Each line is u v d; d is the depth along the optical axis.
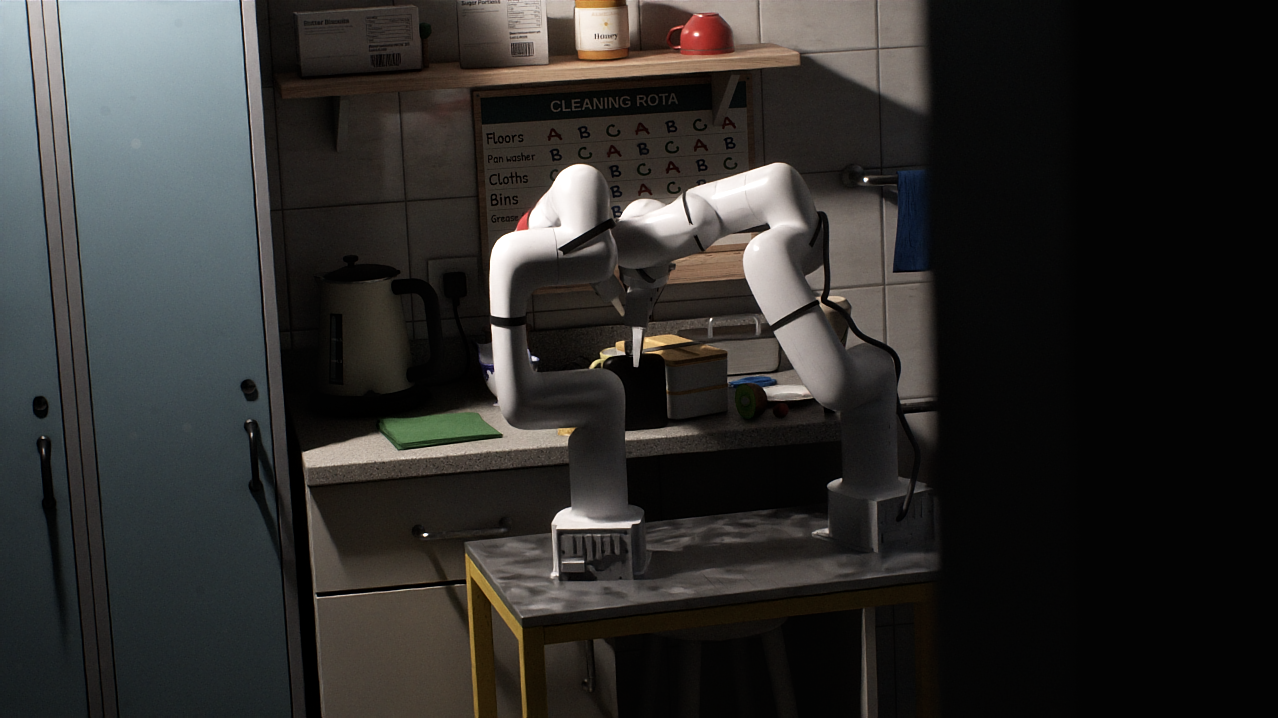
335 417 4.497
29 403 4.171
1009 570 0.625
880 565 3.985
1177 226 0.572
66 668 4.257
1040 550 0.602
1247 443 0.583
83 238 4.139
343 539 4.239
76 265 4.145
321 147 4.642
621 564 3.966
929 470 4.937
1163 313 0.575
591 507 3.993
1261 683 0.594
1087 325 0.568
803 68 4.759
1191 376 0.578
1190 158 0.569
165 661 4.282
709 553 4.086
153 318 4.180
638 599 3.875
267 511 4.266
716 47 4.578
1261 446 0.584
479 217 4.699
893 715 5.013
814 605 3.921
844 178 4.802
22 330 4.149
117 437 4.204
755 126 4.764
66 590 4.235
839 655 4.616
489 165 4.682
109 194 4.134
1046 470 0.593
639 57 4.587
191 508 4.244
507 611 3.923
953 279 0.650
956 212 0.643
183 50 4.113
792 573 3.966
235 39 4.123
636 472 4.843
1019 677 0.624
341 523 4.234
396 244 4.694
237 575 4.276
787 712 4.596
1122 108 0.565
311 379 4.696
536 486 4.276
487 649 4.217
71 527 4.219
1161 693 0.591
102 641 4.259
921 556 4.021
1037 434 0.597
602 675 4.353
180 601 4.269
